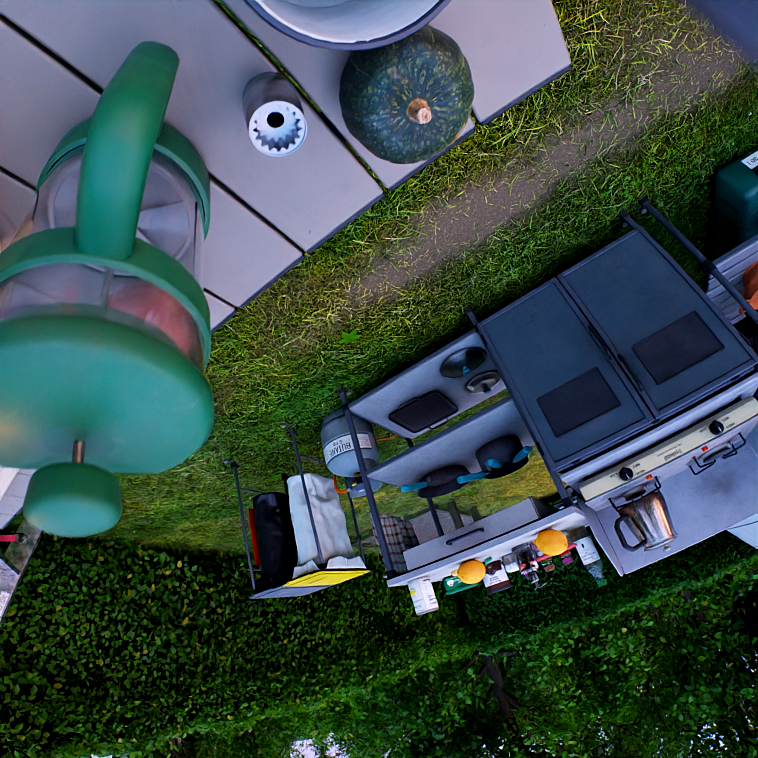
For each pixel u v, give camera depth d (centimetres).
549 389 122.8
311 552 163.9
